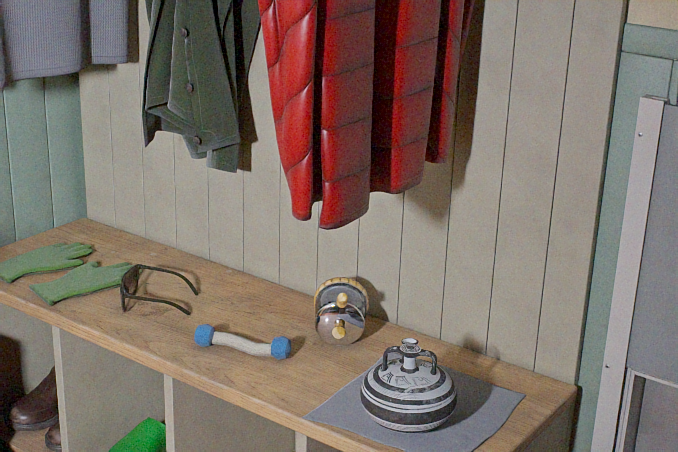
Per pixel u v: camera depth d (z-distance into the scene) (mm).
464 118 1876
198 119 2025
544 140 1796
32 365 2522
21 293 2174
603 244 1812
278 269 2252
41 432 2416
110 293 2188
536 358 1932
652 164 1689
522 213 1862
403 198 2007
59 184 2517
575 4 1695
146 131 2104
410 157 1678
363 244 2094
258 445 2256
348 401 1819
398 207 2018
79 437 2256
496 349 1978
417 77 1638
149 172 2402
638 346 1803
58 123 2470
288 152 1478
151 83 2043
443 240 1978
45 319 2114
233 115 2064
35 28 2033
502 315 1948
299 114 1439
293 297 2198
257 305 2158
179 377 1918
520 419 1784
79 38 2116
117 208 2504
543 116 1785
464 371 1931
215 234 2333
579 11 1694
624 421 1872
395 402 1668
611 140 1749
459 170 1914
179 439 2027
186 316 2101
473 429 1746
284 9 1399
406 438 1718
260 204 2228
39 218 2492
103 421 2306
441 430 1742
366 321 2106
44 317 2114
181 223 2388
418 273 2035
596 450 1905
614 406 1857
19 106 2366
